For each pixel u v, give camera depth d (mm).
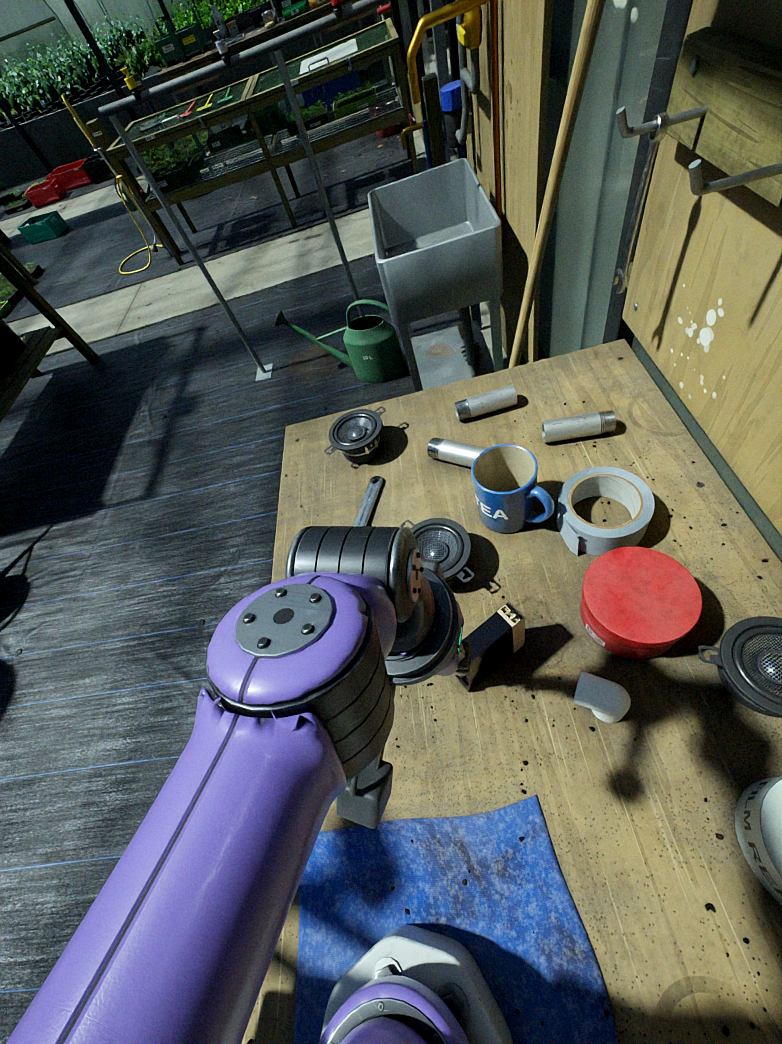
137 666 1655
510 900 388
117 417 2708
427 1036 287
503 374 773
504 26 1074
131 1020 73
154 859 86
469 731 471
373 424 709
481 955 374
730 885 363
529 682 483
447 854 416
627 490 550
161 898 82
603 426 625
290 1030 381
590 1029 340
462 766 454
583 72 711
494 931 380
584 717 452
